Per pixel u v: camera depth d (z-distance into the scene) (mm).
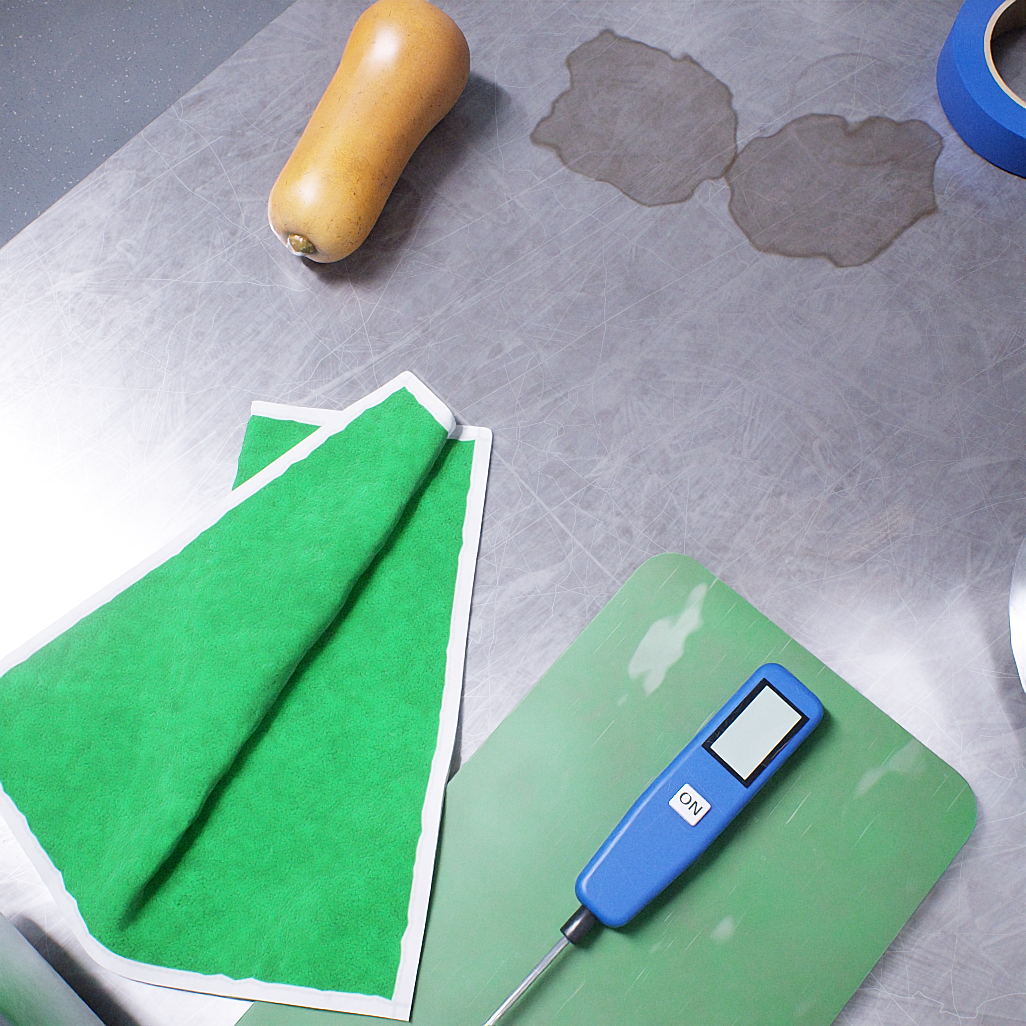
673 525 548
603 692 512
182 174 604
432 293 584
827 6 638
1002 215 599
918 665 529
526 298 583
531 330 578
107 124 1673
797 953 480
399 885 484
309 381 569
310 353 574
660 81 623
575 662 516
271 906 491
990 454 560
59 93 1688
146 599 533
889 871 490
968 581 541
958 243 594
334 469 548
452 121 615
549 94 620
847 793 500
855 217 598
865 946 481
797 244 593
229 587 528
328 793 507
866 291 585
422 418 551
